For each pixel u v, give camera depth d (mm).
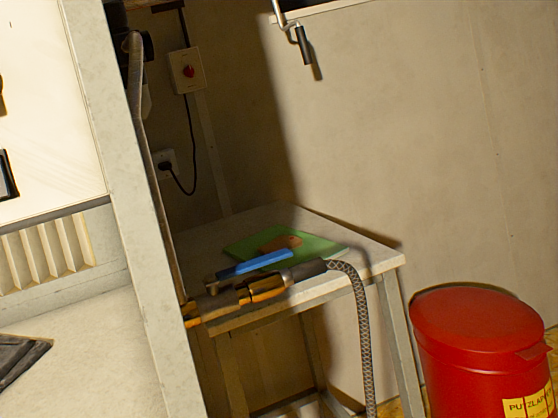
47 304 866
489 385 1030
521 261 1494
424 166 1397
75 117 285
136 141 287
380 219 1370
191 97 1225
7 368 673
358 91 1336
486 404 1042
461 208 1433
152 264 292
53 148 283
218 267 918
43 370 669
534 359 1016
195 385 302
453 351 1064
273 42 1271
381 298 823
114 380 603
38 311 863
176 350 298
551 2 1479
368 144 1350
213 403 1199
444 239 1423
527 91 1472
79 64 277
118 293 869
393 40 1355
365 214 1357
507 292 1486
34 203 282
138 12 1184
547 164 1502
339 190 1335
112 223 887
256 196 1278
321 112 1312
